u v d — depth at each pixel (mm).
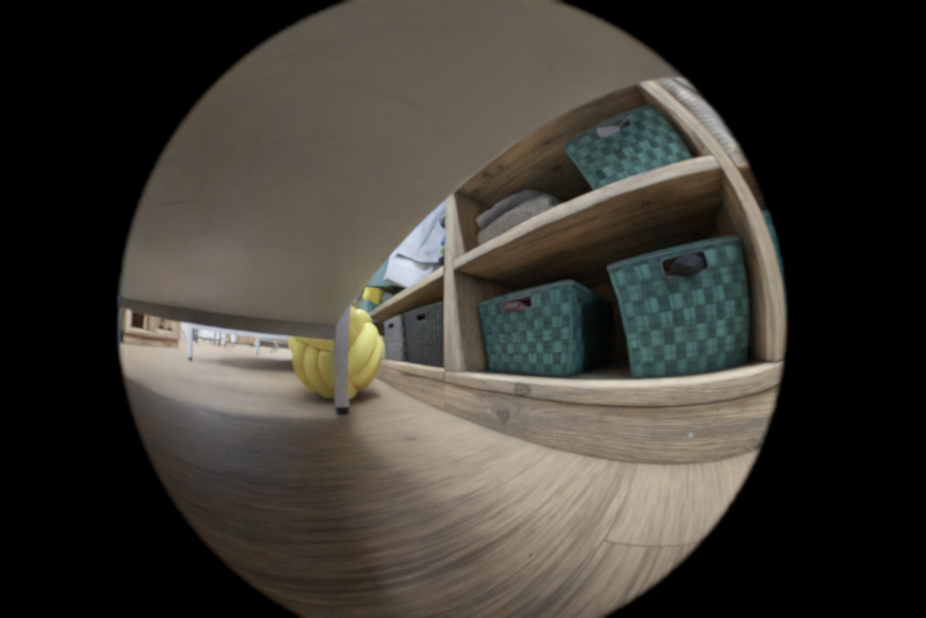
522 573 57
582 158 271
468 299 567
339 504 130
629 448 167
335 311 272
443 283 660
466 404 452
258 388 471
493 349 509
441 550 91
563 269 509
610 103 175
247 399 343
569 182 493
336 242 90
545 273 548
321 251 97
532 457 250
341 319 458
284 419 310
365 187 56
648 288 206
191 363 414
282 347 4818
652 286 200
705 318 128
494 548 90
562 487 161
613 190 208
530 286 673
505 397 365
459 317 541
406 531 112
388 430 368
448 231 583
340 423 367
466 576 61
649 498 79
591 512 104
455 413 482
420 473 220
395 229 84
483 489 184
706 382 97
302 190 50
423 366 698
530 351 414
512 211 455
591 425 224
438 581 56
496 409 378
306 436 268
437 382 561
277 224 64
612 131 200
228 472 85
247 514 51
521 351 435
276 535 51
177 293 100
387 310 1103
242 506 56
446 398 519
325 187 52
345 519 110
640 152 168
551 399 286
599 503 112
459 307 545
